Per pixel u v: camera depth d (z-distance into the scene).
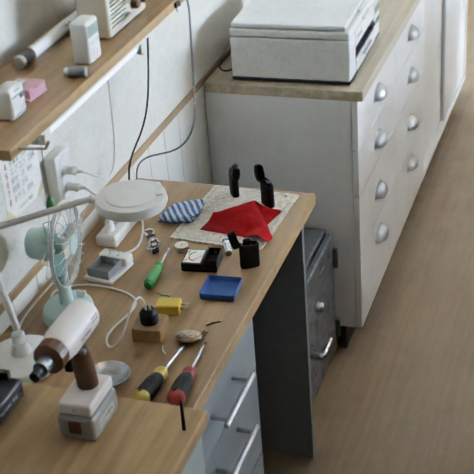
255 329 3.026
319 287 3.273
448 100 4.822
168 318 2.324
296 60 3.224
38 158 2.437
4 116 2.017
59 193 2.483
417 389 3.407
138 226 2.709
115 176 2.807
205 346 2.269
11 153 1.925
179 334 2.278
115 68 2.367
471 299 3.796
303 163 3.340
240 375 2.405
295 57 3.220
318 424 3.300
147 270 2.534
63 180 2.490
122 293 2.460
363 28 3.309
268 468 3.155
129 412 2.026
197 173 3.350
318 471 3.131
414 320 3.715
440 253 4.059
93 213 2.712
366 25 3.345
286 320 2.980
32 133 1.986
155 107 3.011
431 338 3.623
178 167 3.202
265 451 3.216
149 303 2.418
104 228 2.657
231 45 3.261
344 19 3.187
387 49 3.437
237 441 2.430
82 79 2.170
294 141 3.314
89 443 1.961
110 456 1.928
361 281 3.478
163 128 3.066
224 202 2.773
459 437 3.211
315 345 3.293
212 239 2.622
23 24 2.326
